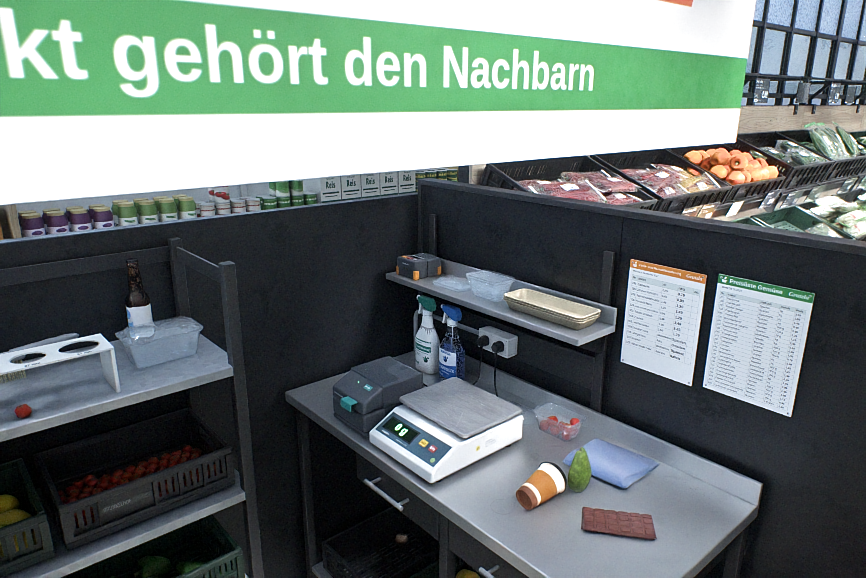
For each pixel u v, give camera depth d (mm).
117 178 568
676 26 1103
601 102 1011
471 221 2131
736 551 1539
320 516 2356
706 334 1567
